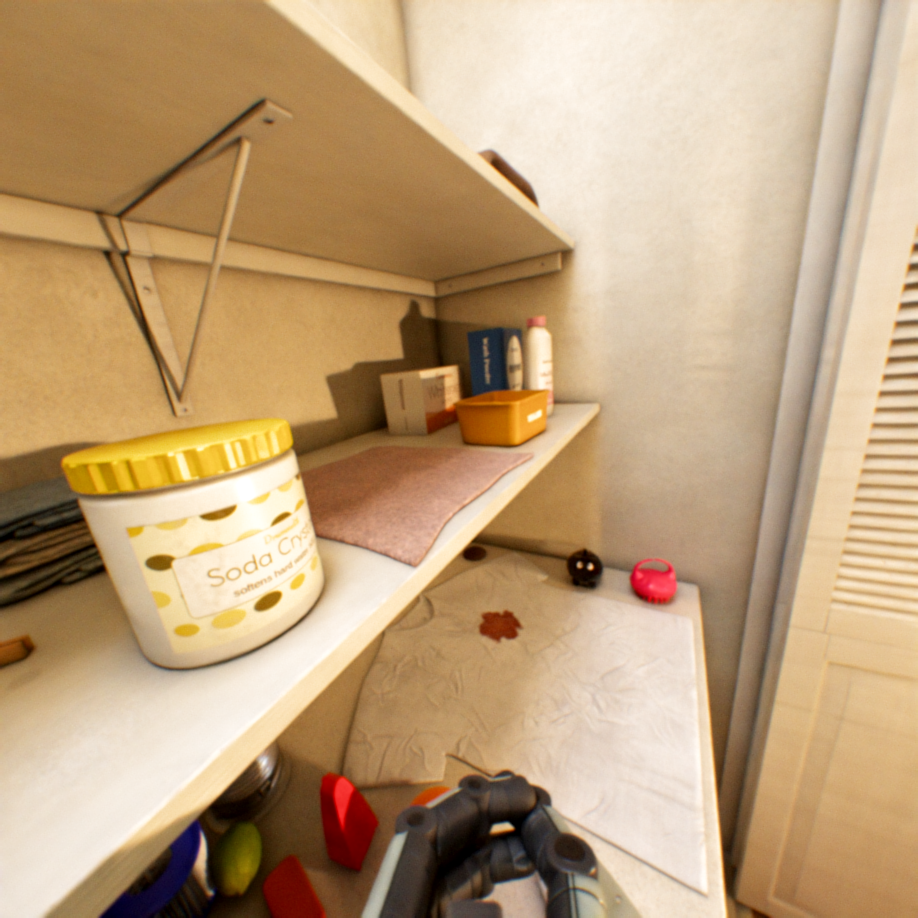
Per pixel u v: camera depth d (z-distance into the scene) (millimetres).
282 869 459
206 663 198
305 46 242
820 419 670
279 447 212
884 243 523
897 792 726
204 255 527
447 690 698
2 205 368
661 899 413
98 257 447
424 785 550
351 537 323
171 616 187
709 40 642
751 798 893
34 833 132
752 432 773
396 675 744
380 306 875
